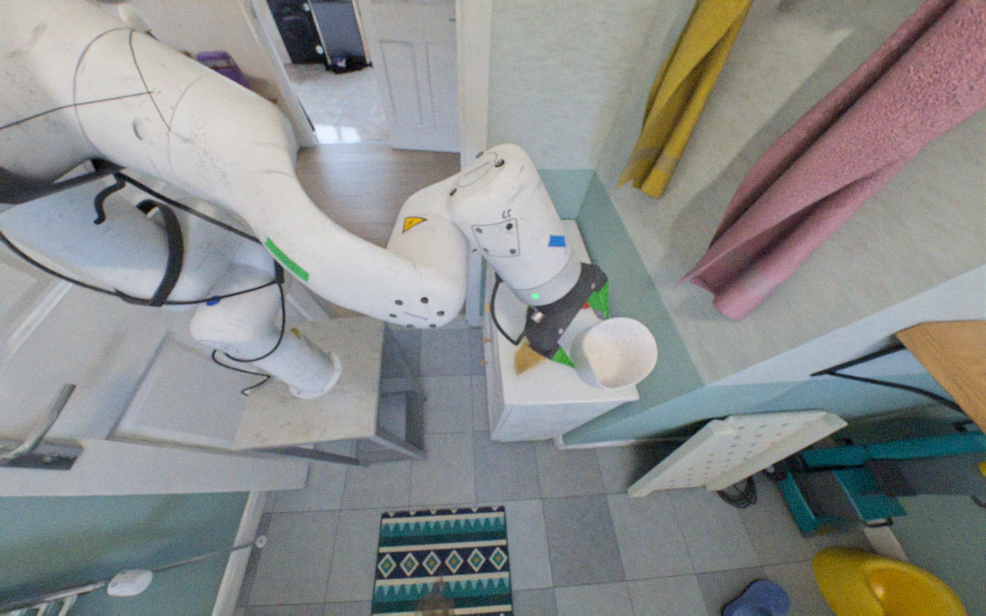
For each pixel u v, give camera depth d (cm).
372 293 18.7
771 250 34.1
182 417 70.5
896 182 25.4
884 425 110.5
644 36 60.3
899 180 25.2
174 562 77.0
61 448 47.3
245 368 92.9
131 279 29.1
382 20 201.7
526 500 121.1
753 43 37.9
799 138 28.0
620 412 76.8
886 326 30.3
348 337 71.1
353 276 17.6
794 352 36.0
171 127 15.0
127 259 27.9
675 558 110.6
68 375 49.3
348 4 371.3
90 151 15.6
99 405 53.6
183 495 85.3
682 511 119.5
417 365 154.8
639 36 60.3
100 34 13.6
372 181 251.9
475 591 103.7
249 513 109.7
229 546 100.9
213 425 79.3
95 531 63.7
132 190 62.0
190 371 73.5
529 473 126.9
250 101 16.8
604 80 67.2
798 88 32.9
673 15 52.2
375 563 108.2
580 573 107.8
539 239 21.1
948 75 17.6
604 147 80.9
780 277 33.4
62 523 58.2
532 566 108.8
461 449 131.8
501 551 110.5
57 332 48.2
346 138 295.7
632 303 69.9
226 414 84.0
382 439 64.8
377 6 195.5
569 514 118.5
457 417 139.9
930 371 29.1
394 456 116.4
